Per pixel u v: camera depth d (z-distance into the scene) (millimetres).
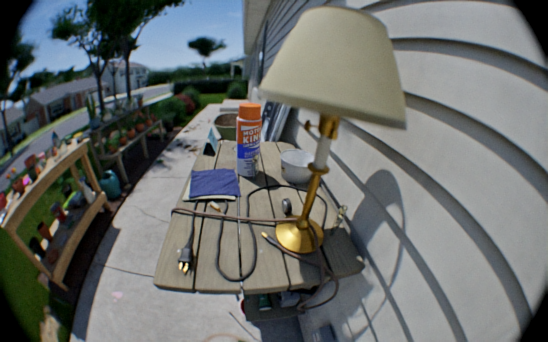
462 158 141
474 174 121
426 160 208
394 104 148
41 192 387
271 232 410
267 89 192
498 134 77
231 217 422
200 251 336
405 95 242
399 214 266
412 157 237
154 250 1097
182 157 2441
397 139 272
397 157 283
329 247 380
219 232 384
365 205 379
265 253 356
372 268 328
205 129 3632
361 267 330
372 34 128
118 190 1465
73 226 728
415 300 183
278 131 922
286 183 598
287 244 370
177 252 321
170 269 282
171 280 262
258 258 343
